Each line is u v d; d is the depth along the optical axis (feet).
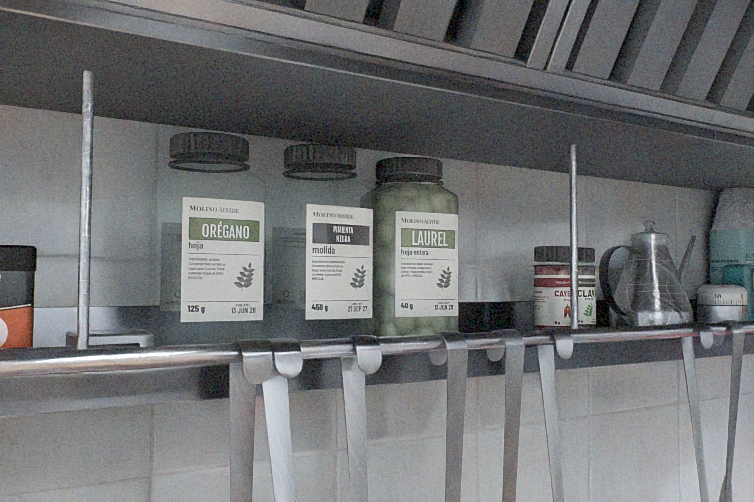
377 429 2.814
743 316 3.319
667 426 3.765
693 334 2.763
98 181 2.291
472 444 3.066
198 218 2.058
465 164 3.099
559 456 2.377
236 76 1.835
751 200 3.873
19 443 2.145
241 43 1.654
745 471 4.125
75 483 2.224
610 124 2.366
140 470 2.329
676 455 3.796
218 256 2.082
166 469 2.375
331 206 2.248
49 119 2.221
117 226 2.317
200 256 2.056
